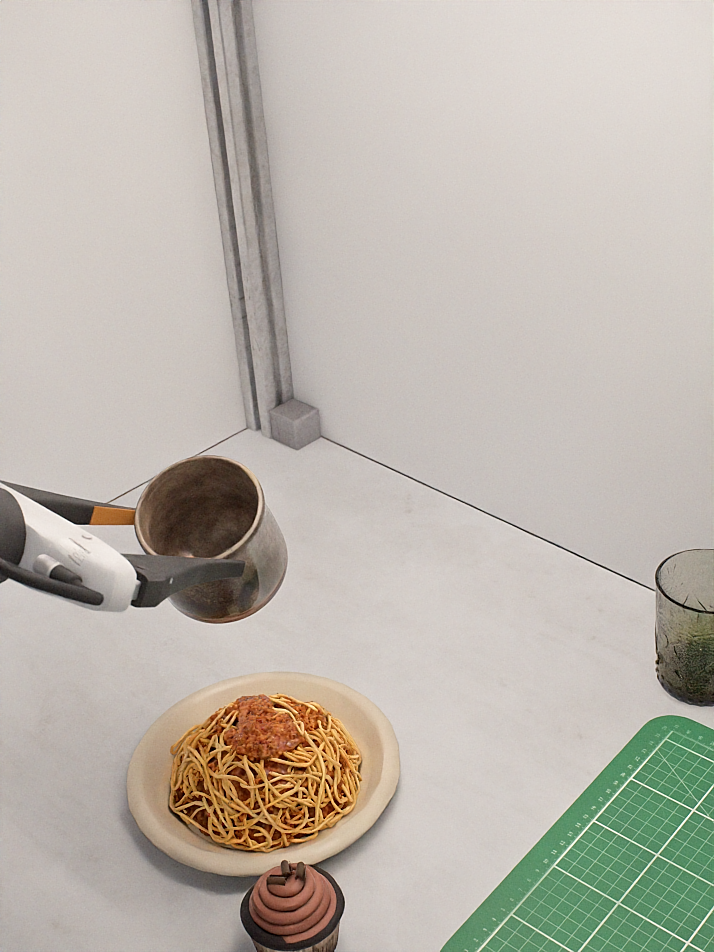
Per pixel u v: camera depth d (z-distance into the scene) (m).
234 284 1.298
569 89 0.952
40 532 0.658
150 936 0.844
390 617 1.107
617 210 0.968
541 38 0.951
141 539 0.786
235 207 1.242
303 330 1.316
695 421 1.001
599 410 1.068
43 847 0.915
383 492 1.273
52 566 0.645
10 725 1.025
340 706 0.996
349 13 1.080
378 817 0.895
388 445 1.296
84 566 0.649
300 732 0.921
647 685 1.013
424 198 1.109
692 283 0.948
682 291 0.957
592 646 1.056
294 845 0.894
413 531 1.213
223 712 0.956
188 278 1.268
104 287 1.199
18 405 1.175
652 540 1.089
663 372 1.003
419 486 1.277
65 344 1.190
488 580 1.141
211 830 0.898
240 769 0.907
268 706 0.946
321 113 1.157
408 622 1.099
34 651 1.101
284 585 1.156
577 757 0.953
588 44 0.924
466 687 1.025
